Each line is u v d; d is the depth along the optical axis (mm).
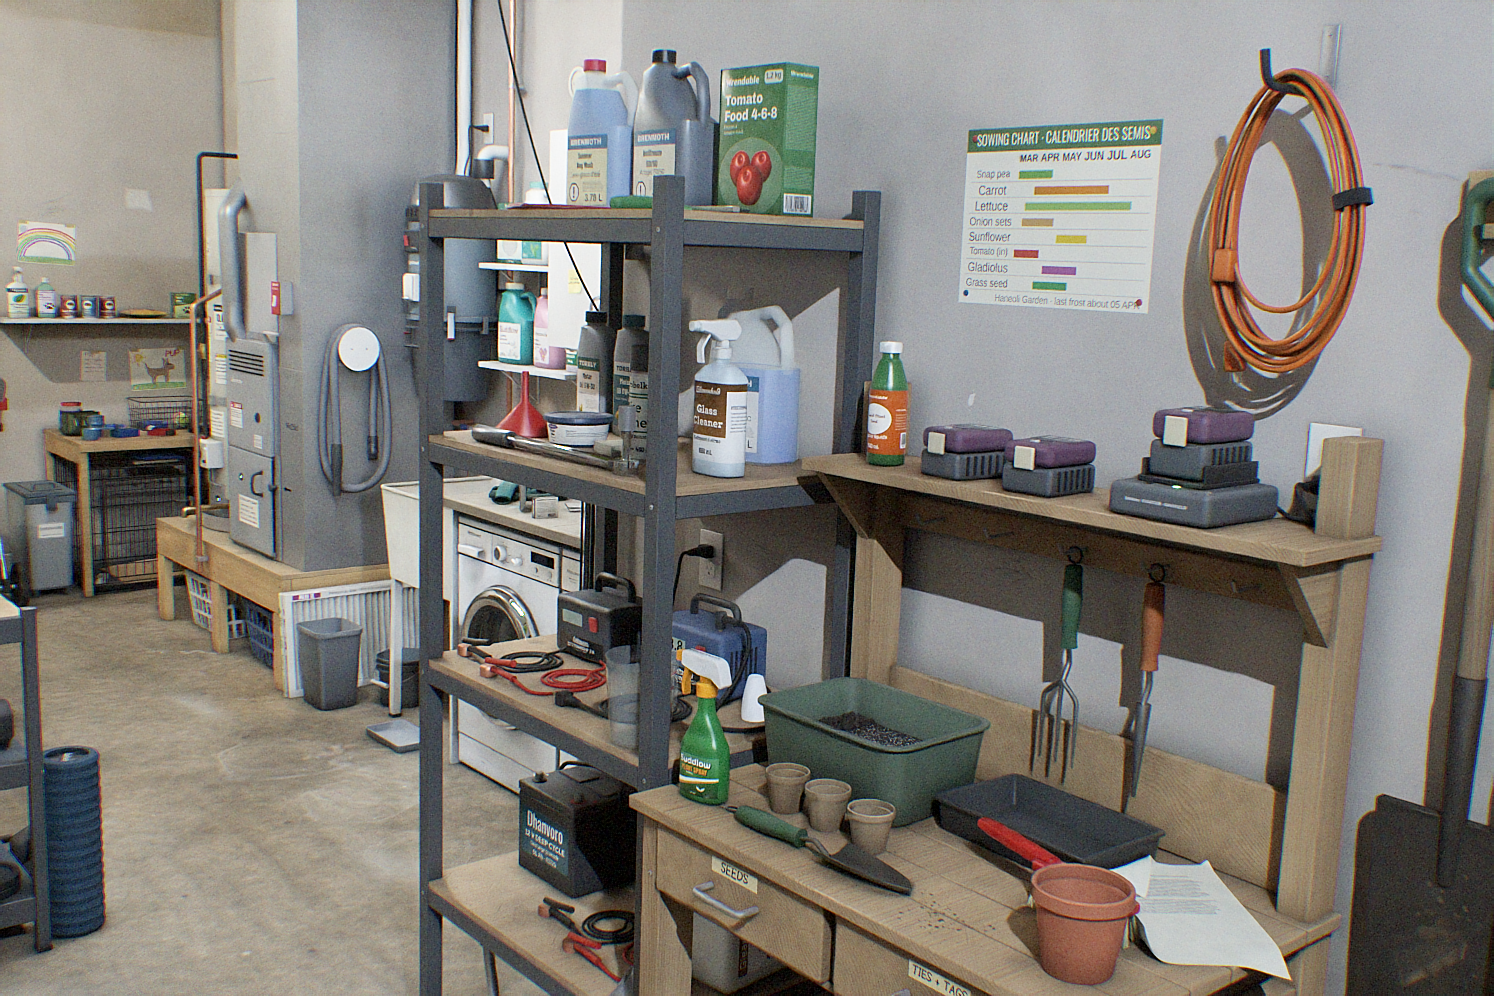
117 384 7589
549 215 2419
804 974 2005
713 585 2917
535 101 5428
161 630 6494
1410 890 1813
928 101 2391
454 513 4808
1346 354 1881
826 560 2666
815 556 2688
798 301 2668
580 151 2824
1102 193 2145
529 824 2989
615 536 3115
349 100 5494
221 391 6350
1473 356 1760
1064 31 2176
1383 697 1879
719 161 2551
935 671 2479
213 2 7611
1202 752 2091
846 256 2564
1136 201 2102
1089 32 2142
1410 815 1806
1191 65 2019
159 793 4592
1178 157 2046
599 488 2366
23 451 7347
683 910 2276
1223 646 2052
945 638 2456
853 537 2528
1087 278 2177
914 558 2496
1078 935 1677
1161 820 2097
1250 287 1977
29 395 7326
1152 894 1950
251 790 4645
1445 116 1763
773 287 2718
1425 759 1844
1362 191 1750
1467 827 1753
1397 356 1831
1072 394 2216
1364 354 1863
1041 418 2265
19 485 7082
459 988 3450
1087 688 2238
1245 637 2024
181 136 7608
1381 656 1877
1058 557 2198
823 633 2687
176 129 7587
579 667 2848
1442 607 1812
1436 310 1789
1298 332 1815
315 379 5572
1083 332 2192
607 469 2432
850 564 2533
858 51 2503
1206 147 2011
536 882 2958
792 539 2733
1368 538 1811
